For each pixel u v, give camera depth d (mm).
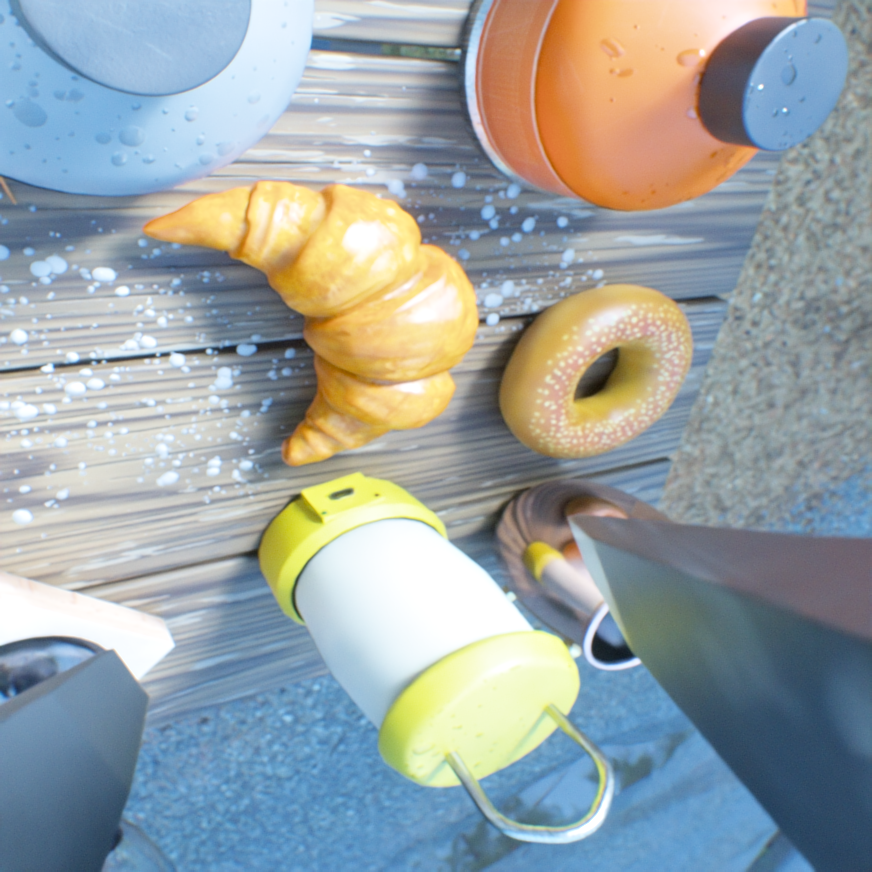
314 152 267
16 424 272
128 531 320
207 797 1497
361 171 279
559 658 277
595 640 410
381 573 303
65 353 266
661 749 2510
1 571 303
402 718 262
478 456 394
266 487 341
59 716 83
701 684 68
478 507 417
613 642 409
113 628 319
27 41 152
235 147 199
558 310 341
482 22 262
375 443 356
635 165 256
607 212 343
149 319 273
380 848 1968
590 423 373
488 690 260
